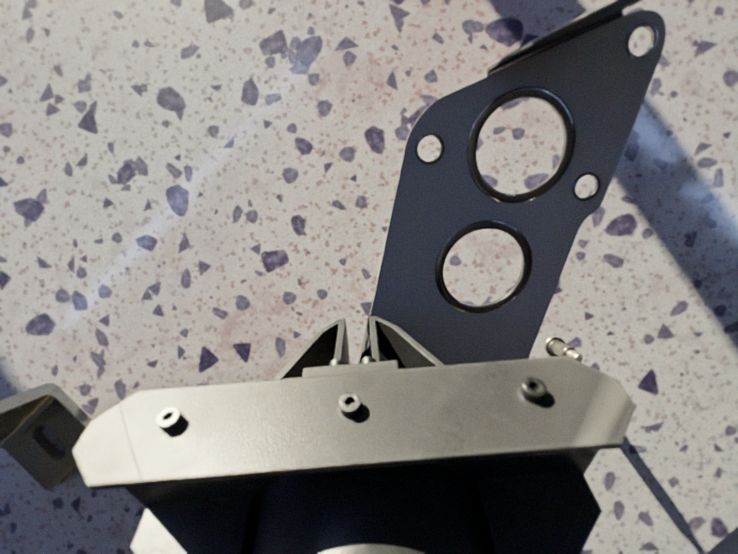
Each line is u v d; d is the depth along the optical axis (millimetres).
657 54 128
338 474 80
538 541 80
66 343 236
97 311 234
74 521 243
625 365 221
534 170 217
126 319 234
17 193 232
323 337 139
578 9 211
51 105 228
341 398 74
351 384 79
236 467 67
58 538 244
